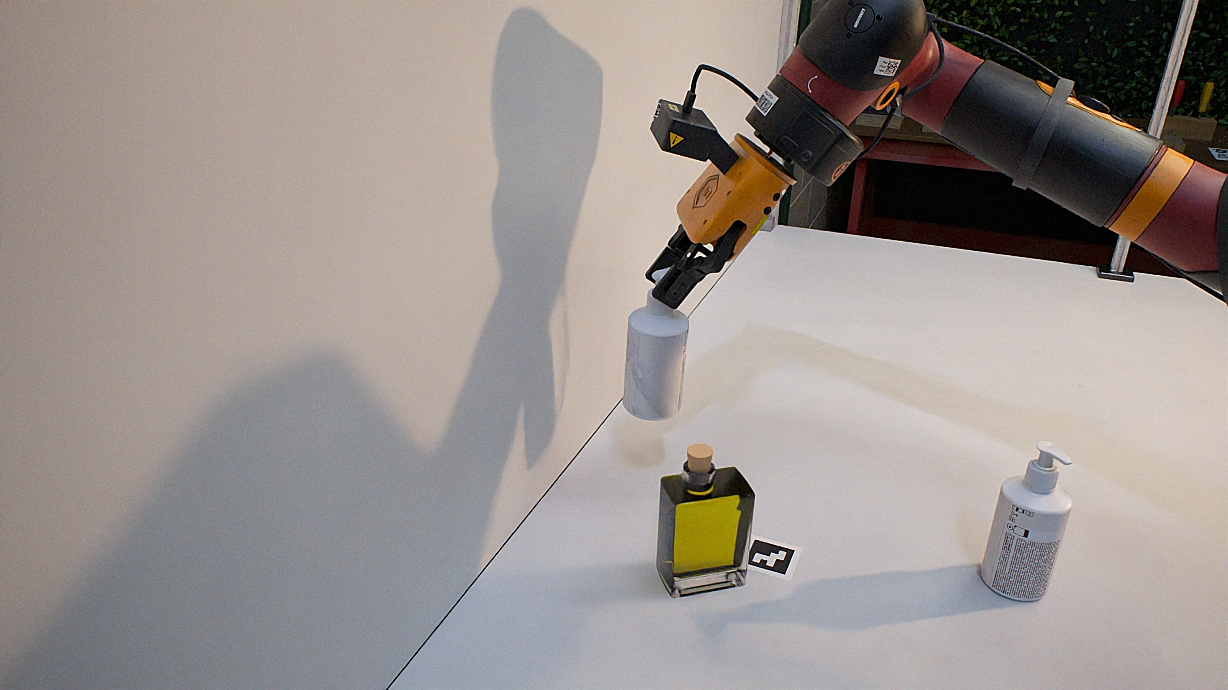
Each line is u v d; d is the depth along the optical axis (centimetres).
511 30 78.1
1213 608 89.4
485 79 75.4
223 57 48.9
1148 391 131.1
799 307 157.1
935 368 136.5
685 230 88.3
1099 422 122.6
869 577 92.6
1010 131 86.6
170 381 49.4
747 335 146.1
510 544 96.3
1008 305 159.8
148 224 46.2
